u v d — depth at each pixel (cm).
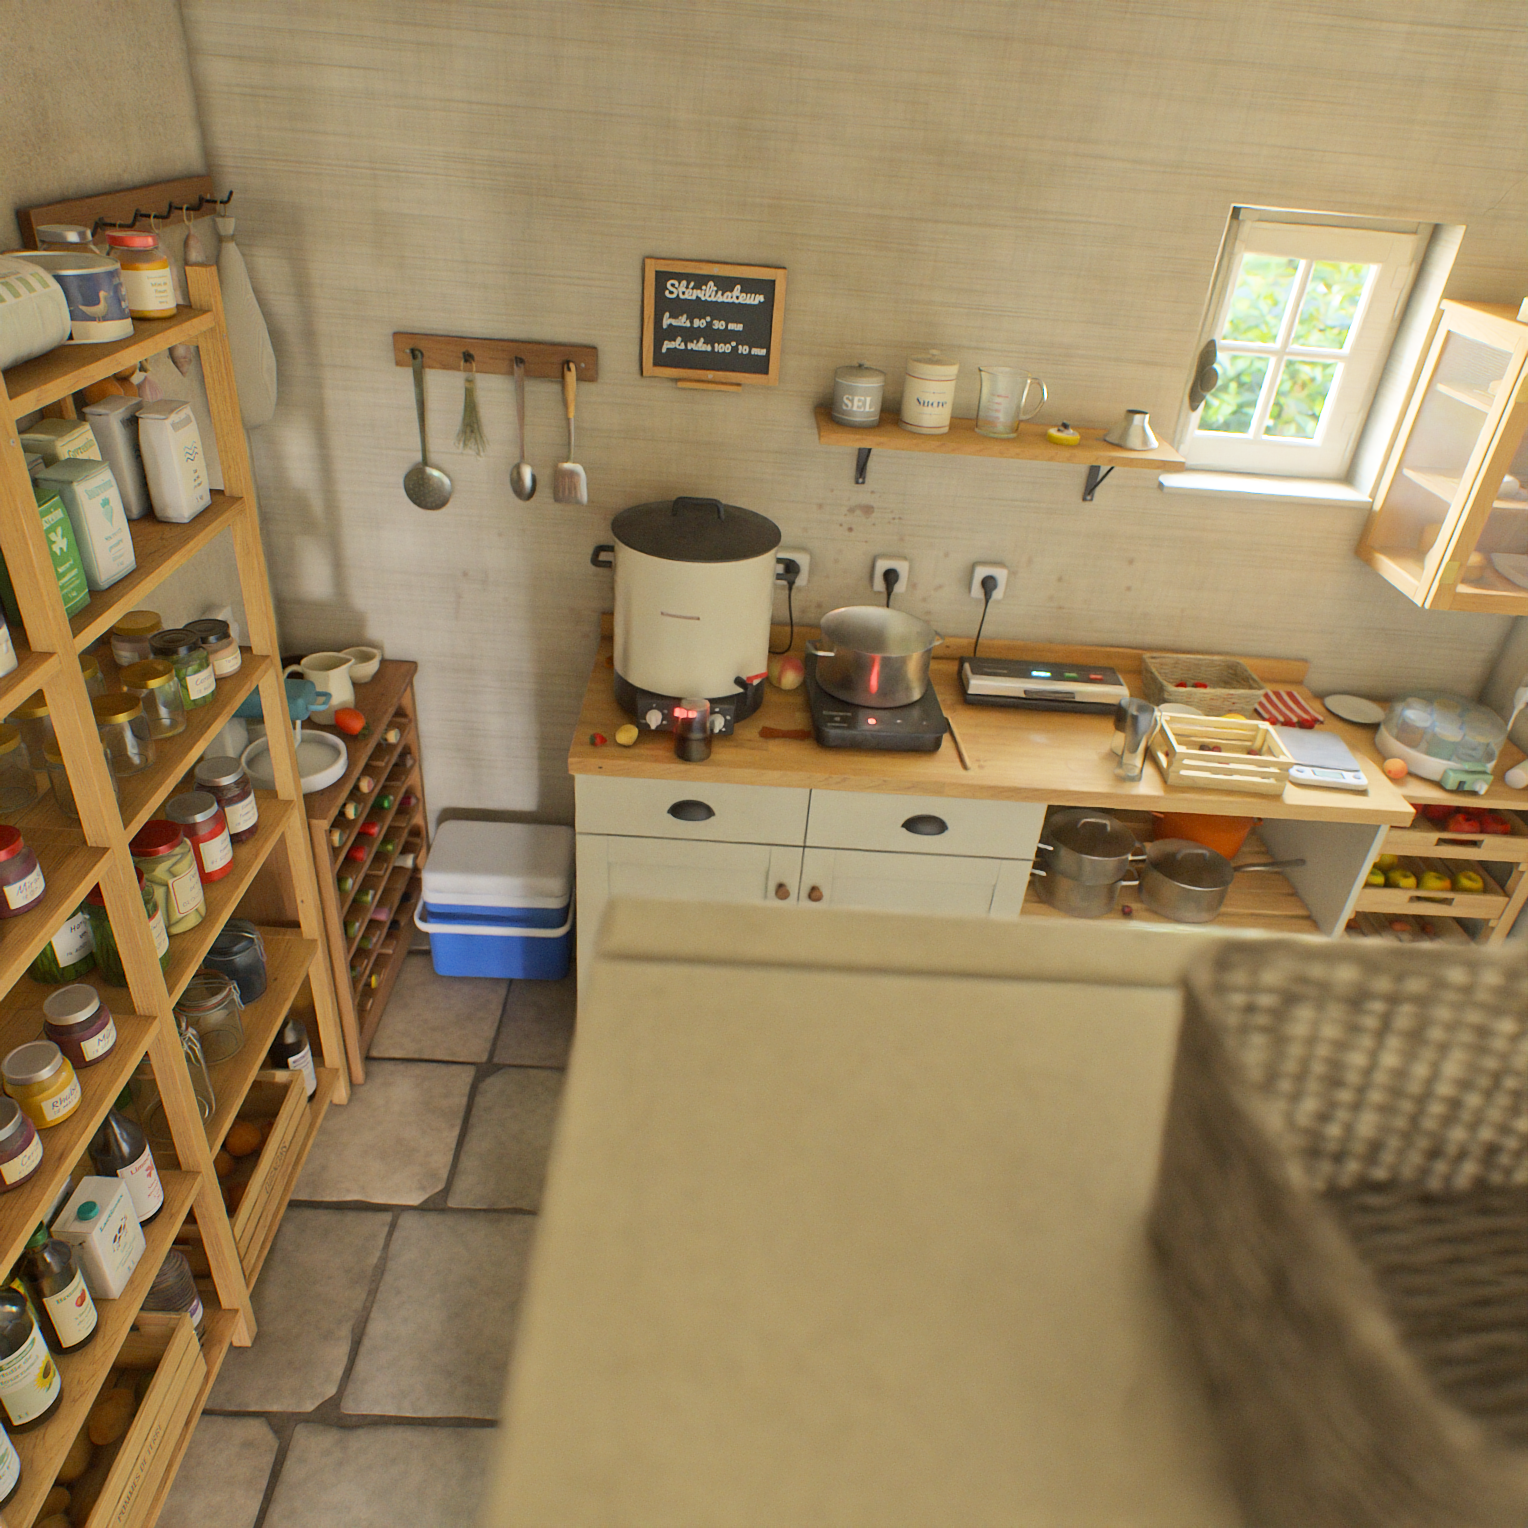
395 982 296.8
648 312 241.6
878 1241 44.8
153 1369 194.0
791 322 244.6
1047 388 252.1
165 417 165.8
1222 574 275.6
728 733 241.1
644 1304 41.8
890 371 250.0
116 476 169.0
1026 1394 40.0
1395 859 281.6
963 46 218.2
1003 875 251.1
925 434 240.2
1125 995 58.3
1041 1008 57.0
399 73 220.1
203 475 177.4
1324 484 271.2
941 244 236.6
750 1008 55.4
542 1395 38.7
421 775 302.1
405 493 259.8
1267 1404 35.7
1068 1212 46.7
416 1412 204.2
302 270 238.7
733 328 244.0
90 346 146.7
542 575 275.0
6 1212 138.3
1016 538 270.5
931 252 237.4
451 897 285.2
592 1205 45.2
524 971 299.5
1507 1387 41.0
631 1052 52.3
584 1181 46.1
